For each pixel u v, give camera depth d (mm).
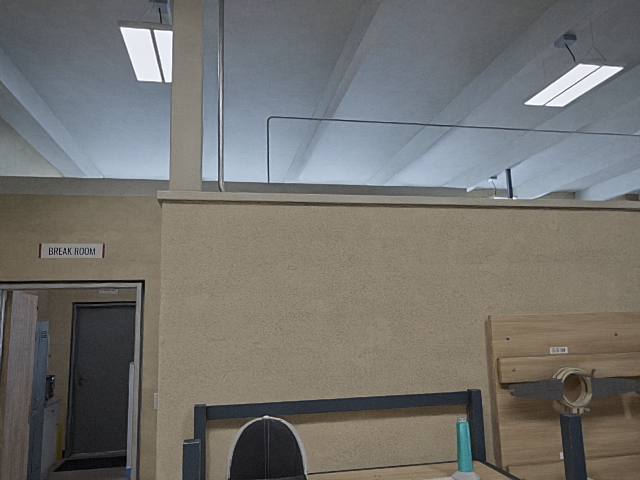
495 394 1469
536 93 3455
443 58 4229
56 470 6212
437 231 1548
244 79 4504
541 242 1610
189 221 1410
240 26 3694
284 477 1051
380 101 5035
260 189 4132
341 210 1500
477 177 7180
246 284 1412
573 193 9024
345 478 1279
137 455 3690
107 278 3799
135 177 7413
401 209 1537
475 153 6725
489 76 4355
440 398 1435
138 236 3890
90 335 7276
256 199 1441
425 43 3989
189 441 904
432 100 5043
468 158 6931
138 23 2559
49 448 5851
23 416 4216
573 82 3293
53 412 5987
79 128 5521
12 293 3764
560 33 3392
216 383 1355
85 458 6776
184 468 885
